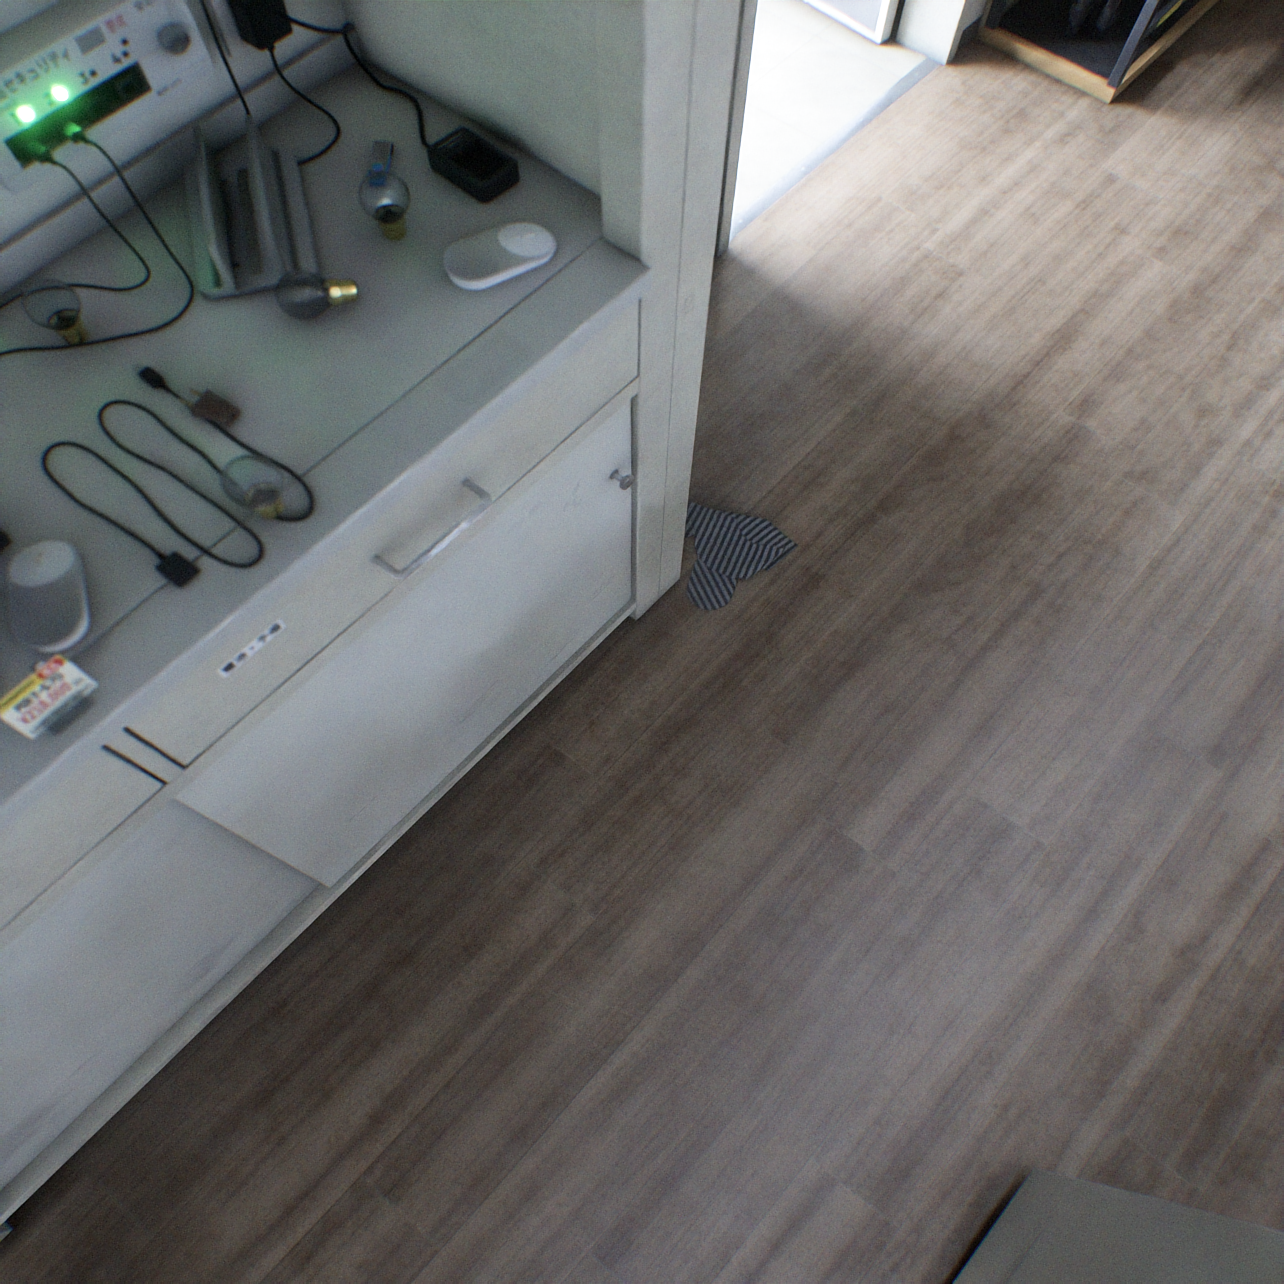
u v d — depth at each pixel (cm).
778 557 192.7
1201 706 181.6
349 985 161.0
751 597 189.4
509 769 175.4
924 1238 147.6
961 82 246.6
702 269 114.4
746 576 190.1
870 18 247.0
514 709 169.6
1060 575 192.0
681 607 188.4
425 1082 155.5
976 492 199.2
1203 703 181.8
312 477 92.0
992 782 175.5
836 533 195.2
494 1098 154.7
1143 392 209.4
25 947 103.9
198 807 109.2
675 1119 153.8
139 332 98.0
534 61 97.0
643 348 115.9
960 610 188.8
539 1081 155.7
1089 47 246.5
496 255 100.1
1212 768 177.0
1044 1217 132.9
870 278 220.9
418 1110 153.9
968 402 207.9
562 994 160.8
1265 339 215.6
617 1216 148.4
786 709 180.5
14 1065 119.0
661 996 160.8
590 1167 151.0
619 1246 146.8
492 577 127.8
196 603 86.8
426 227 104.2
